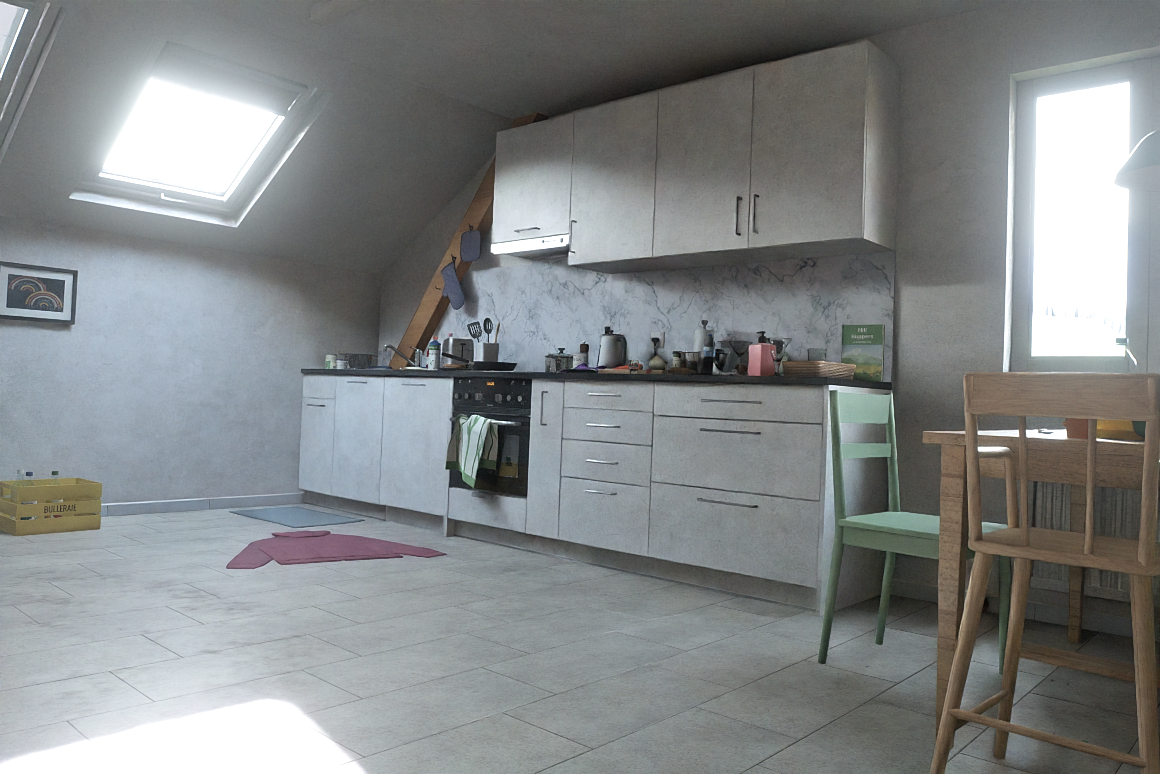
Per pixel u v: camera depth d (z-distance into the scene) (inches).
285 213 206.74
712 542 140.42
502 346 209.46
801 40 154.02
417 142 201.28
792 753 76.55
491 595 132.79
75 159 169.04
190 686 86.84
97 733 73.92
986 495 134.73
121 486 193.42
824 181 140.46
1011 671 75.01
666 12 145.27
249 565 145.39
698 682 95.34
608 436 156.00
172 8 147.72
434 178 215.33
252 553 155.40
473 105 196.93
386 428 200.78
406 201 219.50
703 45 158.26
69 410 185.09
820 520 127.95
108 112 162.05
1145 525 57.87
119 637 102.04
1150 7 121.92
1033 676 101.20
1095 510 120.23
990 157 136.31
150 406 197.96
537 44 160.98
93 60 150.97
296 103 180.94
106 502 191.06
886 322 146.19
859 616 128.25
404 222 227.09
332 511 214.95
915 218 144.08
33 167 166.90
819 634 117.30
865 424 137.83
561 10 146.18
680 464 145.27
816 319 154.85
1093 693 95.40
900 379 144.73
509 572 150.59
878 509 142.33
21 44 146.73
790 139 144.89
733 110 152.66
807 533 129.34
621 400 154.34
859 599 137.52
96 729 74.76
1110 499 118.98
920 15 141.65
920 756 76.65
